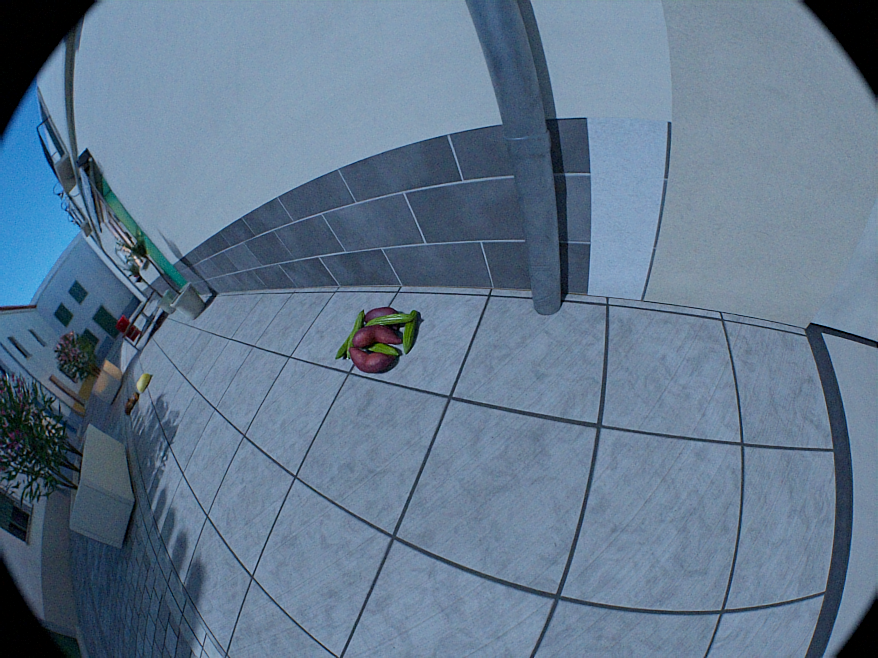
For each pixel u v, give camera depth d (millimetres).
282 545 626
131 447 1303
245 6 246
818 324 423
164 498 868
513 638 373
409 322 963
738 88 191
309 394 960
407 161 672
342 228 983
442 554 534
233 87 500
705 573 307
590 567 424
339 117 588
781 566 200
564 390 687
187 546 673
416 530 584
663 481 470
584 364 711
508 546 508
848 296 272
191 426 1119
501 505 569
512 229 756
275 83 498
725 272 534
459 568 505
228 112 590
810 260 322
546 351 773
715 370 553
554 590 419
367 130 612
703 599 272
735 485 382
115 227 2370
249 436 932
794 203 272
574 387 683
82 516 485
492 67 343
